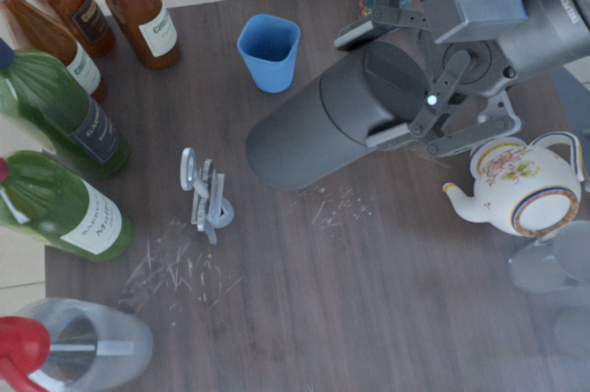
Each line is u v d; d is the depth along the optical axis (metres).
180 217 0.683
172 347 0.634
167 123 0.724
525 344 0.627
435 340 0.630
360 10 0.746
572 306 0.639
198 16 0.776
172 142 0.716
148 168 0.705
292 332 0.636
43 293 1.531
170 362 0.629
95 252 0.613
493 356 0.623
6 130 1.693
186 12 0.778
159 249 0.671
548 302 0.641
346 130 0.423
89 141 0.597
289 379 0.620
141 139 0.718
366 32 0.403
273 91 0.725
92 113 0.580
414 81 0.428
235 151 0.710
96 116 0.590
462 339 0.630
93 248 0.598
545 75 0.735
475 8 0.262
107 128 0.623
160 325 0.642
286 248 0.668
